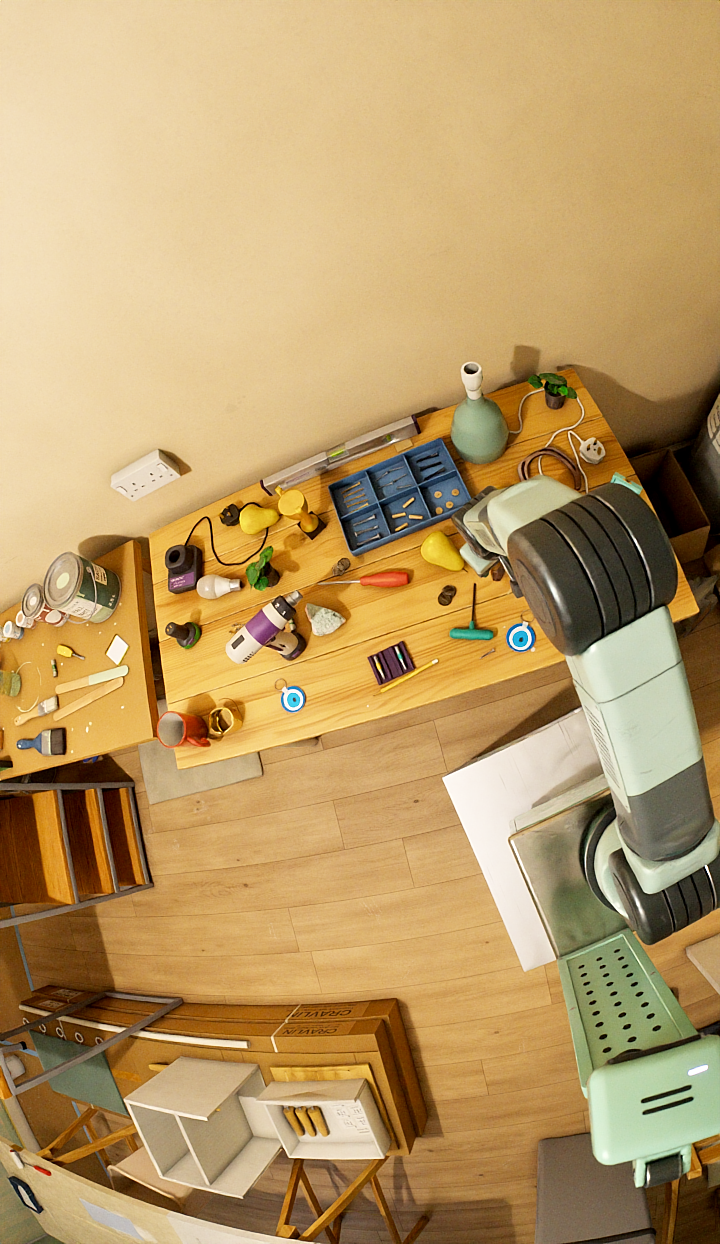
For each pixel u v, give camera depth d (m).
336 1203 0.918
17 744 1.270
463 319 0.859
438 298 0.800
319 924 1.622
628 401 1.197
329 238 0.641
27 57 0.224
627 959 0.442
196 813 1.878
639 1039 0.290
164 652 1.182
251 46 0.312
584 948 0.525
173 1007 1.623
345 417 1.088
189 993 1.703
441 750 1.639
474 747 1.606
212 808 1.861
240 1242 0.716
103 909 1.923
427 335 0.889
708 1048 0.166
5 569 1.267
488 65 0.359
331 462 1.115
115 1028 1.483
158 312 0.697
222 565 1.182
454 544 1.006
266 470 1.210
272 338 0.822
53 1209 0.891
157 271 0.621
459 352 0.949
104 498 1.129
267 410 1.006
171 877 1.850
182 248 0.595
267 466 1.195
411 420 1.045
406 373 0.987
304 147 0.478
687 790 0.323
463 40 0.322
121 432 0.941
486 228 0.653
